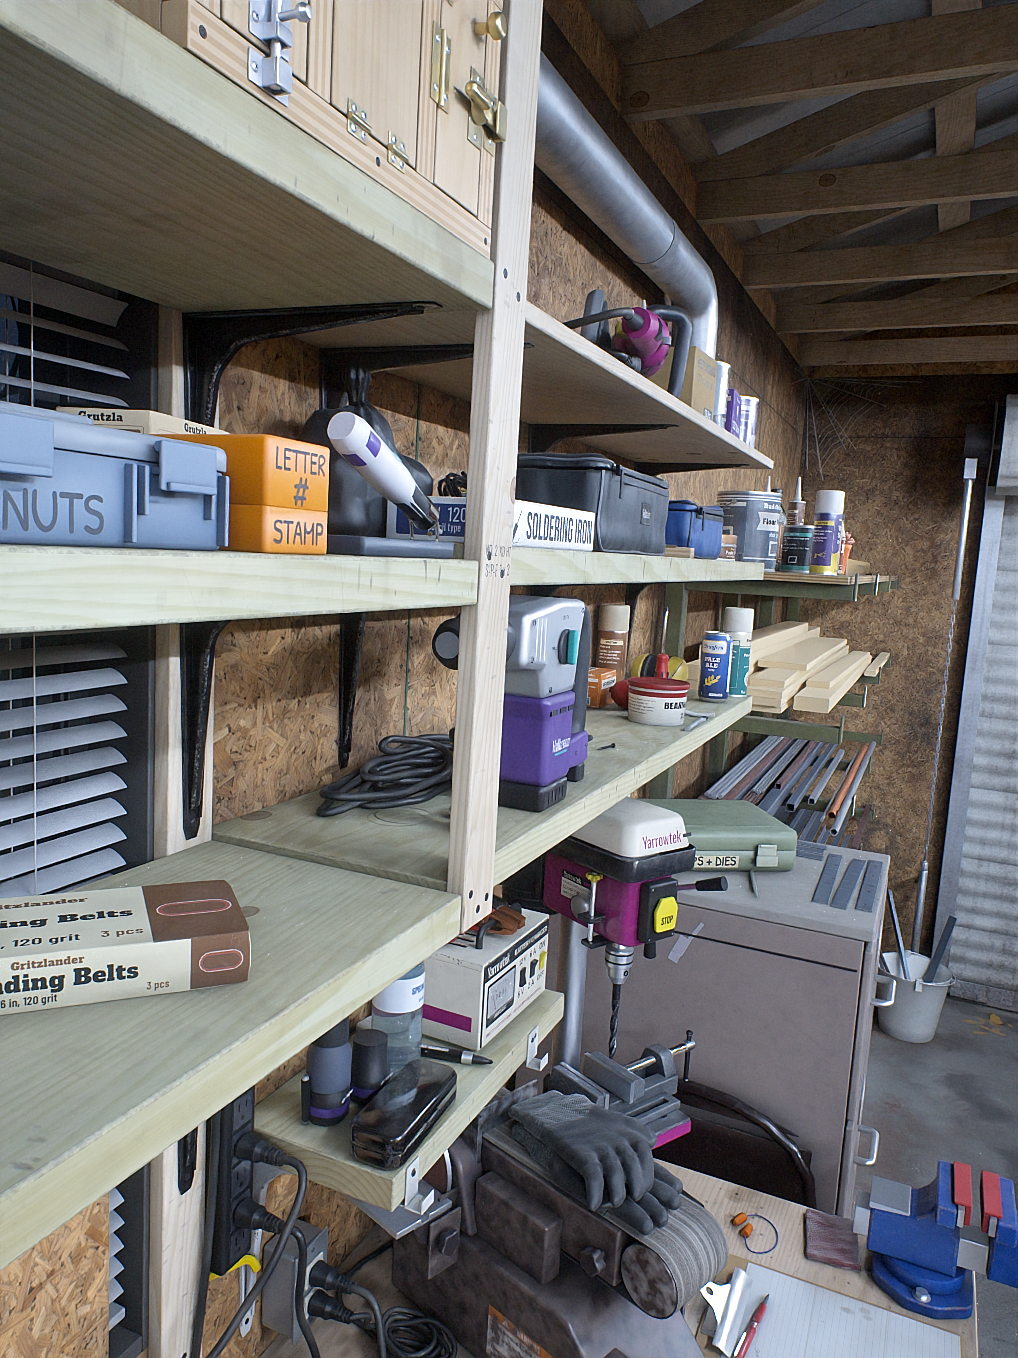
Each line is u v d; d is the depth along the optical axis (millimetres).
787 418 3965
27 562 420
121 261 714
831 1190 1603
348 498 965
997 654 4104
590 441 1828
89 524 462
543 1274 1125
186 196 568
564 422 1585
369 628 1242
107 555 459
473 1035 1258
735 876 1760
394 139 639
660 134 2100
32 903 690
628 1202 1096
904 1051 3783
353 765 1241
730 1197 1531
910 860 4364
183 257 694
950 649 3949
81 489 456
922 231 3336
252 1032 603
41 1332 854
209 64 486
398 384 1244
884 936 4442
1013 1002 4197
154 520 499
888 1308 1320
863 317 3396
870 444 4271
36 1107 512
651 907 1365
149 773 916
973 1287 1368
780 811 4015
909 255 2773
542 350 1030
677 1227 1088
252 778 1058
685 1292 1041
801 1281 1354
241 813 1047
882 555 4293
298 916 790
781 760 3435
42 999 612
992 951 4226
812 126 2289
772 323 3465
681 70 1815
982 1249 1321
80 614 448
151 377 869
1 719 796
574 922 1511
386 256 664
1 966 600
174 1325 1006
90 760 882
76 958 617
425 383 1281
